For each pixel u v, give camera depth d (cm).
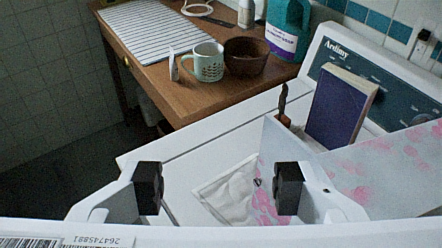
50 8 133.3
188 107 80.0
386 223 7.8
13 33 129.3
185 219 50.8
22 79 144.5
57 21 139.1
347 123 55.3
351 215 9.1
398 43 73.4
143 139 174.8
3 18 123.0
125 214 10.8
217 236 7.4
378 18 75.5
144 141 173.6
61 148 183.3
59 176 166.2
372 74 66.3
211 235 7.4
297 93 78.8
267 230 7.7
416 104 59.0
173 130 163.2
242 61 85.0
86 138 190.5
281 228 7.7
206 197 54.1
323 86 56.5
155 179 11.2
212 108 82.0
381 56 64.2
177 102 81.5
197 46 87.7
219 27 116.9
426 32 64.5
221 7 133.1
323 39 75.5
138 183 10.9
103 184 164.0
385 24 74.4
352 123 54.2
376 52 65.3
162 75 91.2
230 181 56.8
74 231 7.3
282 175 11.4
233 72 90.4
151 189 11.1
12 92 144.9
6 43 129.8
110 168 172.7
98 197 9.8
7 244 6.7
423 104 57.8
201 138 66.1
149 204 11.4
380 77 64.8
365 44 68.0
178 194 54.6
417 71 59.9
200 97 83.2
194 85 87.4
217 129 68.3
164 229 7.6
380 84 65.1
